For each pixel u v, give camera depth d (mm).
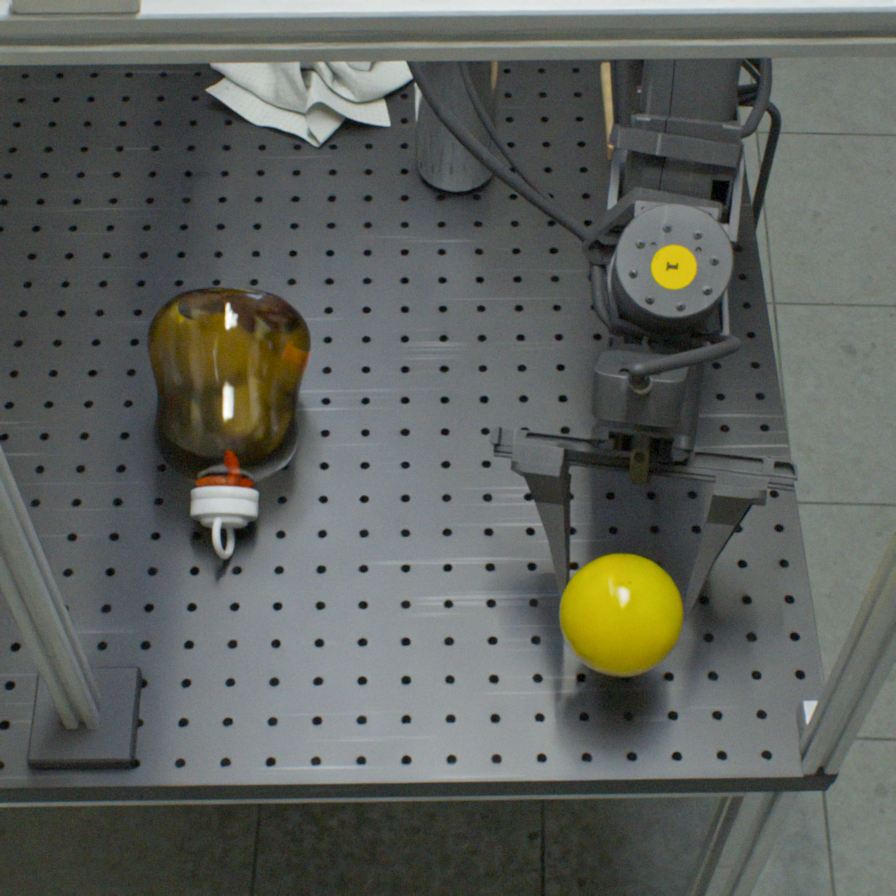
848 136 2345
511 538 1064
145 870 1766
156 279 1179
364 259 1189
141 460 1096
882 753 1840
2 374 1134
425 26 488
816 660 1018
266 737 990
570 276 1181
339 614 1035
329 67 1258
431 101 894
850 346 2145
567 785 982
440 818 1798
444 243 1198
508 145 1254
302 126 1256
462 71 896
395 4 486
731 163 939
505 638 1026
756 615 1035
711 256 887
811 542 1986
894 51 500
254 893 1753
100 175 1232
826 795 1813
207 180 1230
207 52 496
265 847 1780
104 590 1043
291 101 1254
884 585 809
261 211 1214
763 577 1049
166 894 1752
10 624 1030
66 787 973
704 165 950
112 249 1194
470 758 983
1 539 803
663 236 890
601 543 1063
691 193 955
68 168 1236
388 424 1112
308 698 1004
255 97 1274
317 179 1231
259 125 1260
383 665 1016
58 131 1257
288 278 1180
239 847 1780
